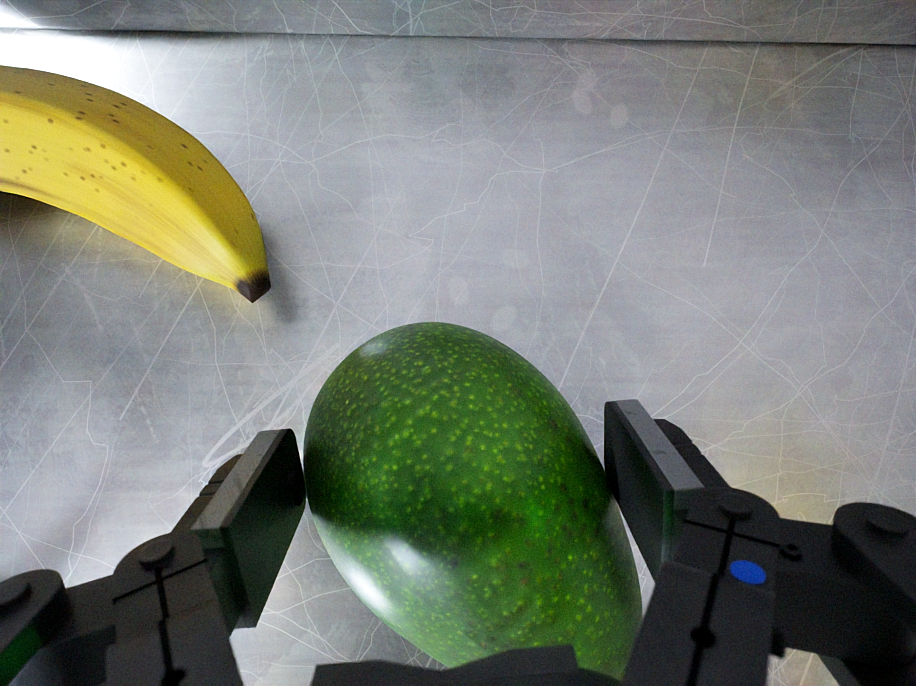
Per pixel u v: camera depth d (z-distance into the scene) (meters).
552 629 0.105
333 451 0.112
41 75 0.162
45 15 0.188
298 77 0.197
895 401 0.179
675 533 0.090
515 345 0.178
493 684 0.059
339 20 0.193
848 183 0.196
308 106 0.194
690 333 0.181
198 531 0.090
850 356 0.182
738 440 0.174
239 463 0.109
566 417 0.119
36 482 0.163
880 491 0.172
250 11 0.188
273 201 0.186
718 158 0.196
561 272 0.184
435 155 0.192
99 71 0.194
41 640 0.074
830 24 0.198
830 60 0.207
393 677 0.062
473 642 0.105
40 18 0.190
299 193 0.187
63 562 0.158
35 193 0.155
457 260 0.184
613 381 0.177
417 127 0.194
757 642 0.054
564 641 0.106
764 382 0.179
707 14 0.192
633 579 0.121
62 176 0.152
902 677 0.074
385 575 0.105
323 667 0.064
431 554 0.101
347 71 0.198
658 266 0.186
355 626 0.158
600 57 0.204
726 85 0.203
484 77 0.200
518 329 0.179
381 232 0.185
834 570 0.075
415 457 0.103
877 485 0.173
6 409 0.167
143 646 0.060
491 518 0.100
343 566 0.113
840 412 0.178
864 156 0.199
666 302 0.183
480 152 0.193
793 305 0.185
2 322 0.173
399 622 0.110
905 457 0.175
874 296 0.187
